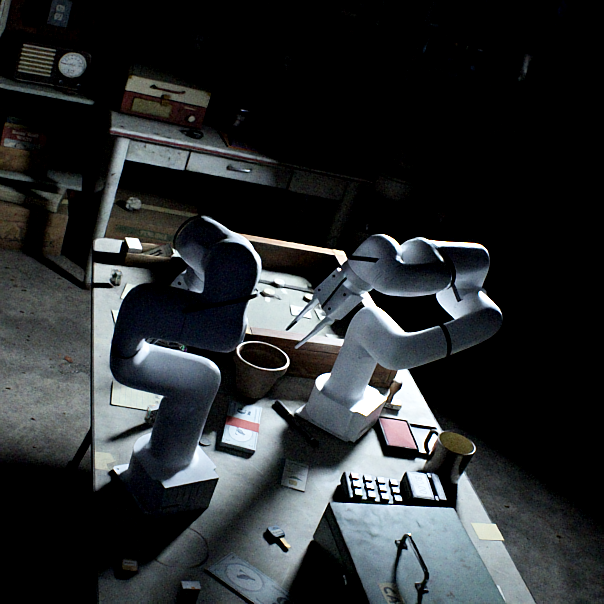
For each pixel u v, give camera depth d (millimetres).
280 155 3441
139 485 1423
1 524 2241
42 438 2619
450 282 1765
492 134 3889
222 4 3631
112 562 1293
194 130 3362
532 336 4218
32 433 2626
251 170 3391
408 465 1765
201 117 3405
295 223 4152
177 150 3320
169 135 3274
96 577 1255
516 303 4159
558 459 3383
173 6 3700
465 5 3939
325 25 3531
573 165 4475
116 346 1254
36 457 2532
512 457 3302
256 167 3415
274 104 4026
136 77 3285
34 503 2353
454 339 1667
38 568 2142
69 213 4016
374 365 1766
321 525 1452
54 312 3314
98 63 3768
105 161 3808
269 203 4289
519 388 3856
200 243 1297
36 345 3072
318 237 4343
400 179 3803
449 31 3743
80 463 2568
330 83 4024
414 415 1953
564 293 3667
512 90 3618
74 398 2855
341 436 1784
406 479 1631
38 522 2292
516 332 4191
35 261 3643
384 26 3648
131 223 3566
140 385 1349
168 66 3838
